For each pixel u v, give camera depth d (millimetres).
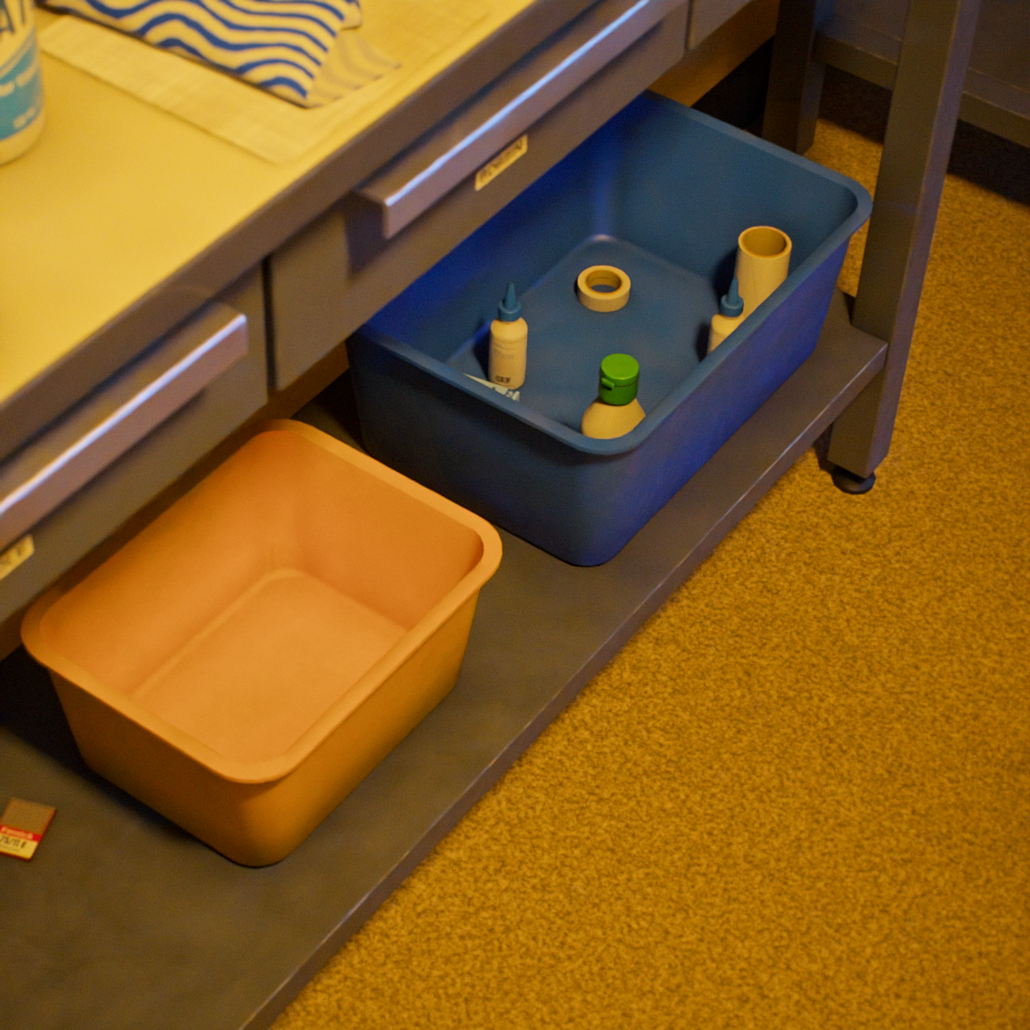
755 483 1995
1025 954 1911
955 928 1927
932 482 2294
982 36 2481
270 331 1251
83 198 1099
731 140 2071
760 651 2131
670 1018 1856
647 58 1473
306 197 1127
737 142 2069
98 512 1182
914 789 2026
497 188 1383
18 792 1735
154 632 1791
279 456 1827
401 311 1986
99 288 1054
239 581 1862
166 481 1222
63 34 1187
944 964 1901
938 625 2162
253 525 1849
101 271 1062
